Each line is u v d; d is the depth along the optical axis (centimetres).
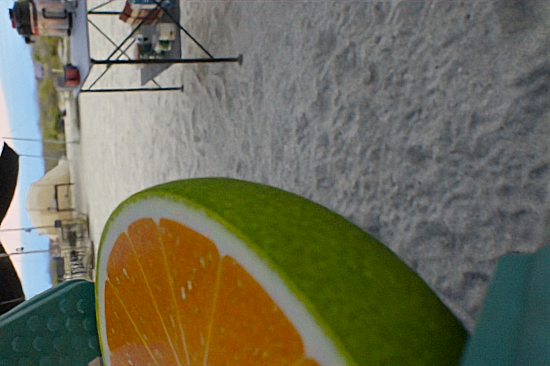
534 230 99.4
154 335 8.0
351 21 148.4
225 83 248.3
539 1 96.4
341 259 5.2
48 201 2027.0
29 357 9.4
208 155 280.6
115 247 8.7
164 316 7.6
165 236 7.0
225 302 6.0
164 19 247.2
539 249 5.2
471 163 111.4
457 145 114.6
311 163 173.4
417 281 5.6
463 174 113.5
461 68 112.7
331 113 160.1
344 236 5.7
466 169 112.7
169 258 7.0
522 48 99.7
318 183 169.8
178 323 7.2
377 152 140.0
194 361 7.0
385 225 138.9
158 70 266.1
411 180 128.4
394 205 134.9
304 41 173.8
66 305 10.2
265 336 5.5
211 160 276.0
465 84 111.9
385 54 135.1
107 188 776.3
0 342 9.0
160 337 7.9
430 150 122.0
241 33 225.9
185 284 6.8
